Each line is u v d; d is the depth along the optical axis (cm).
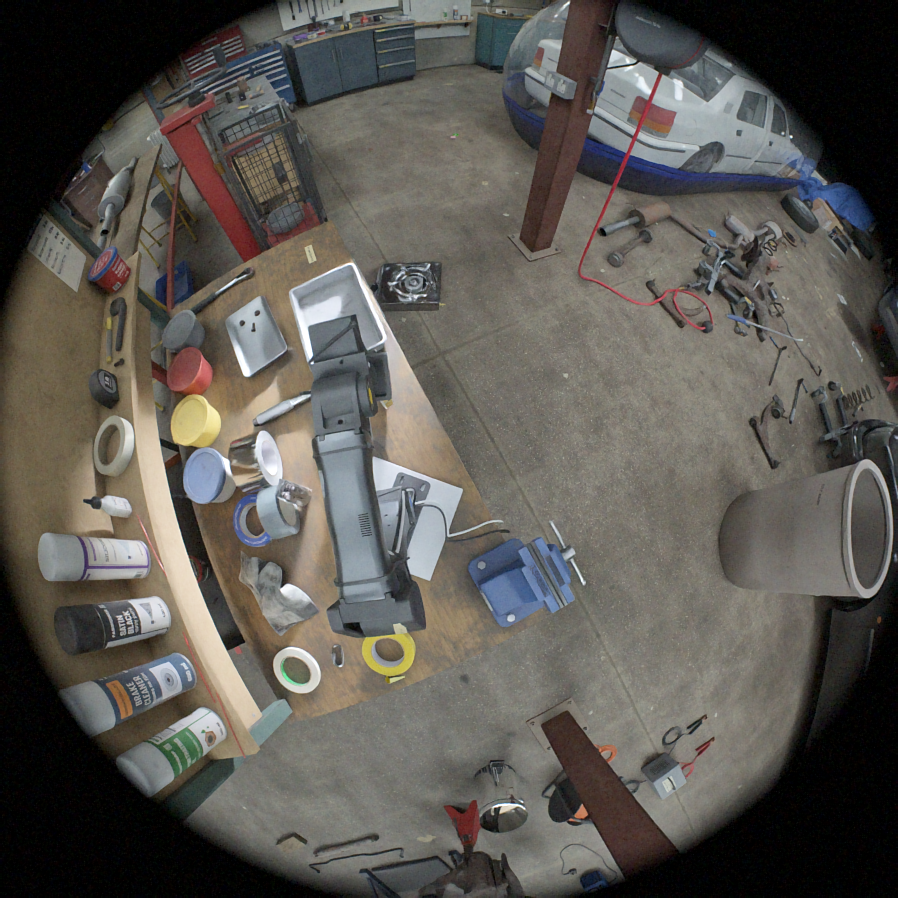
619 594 145.6
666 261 201.2
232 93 134.5
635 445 164.8
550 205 156.9
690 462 163.1
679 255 204.3
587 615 143.1
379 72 255.2
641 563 149.4
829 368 188.5
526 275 190.1
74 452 37.8
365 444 35.3
